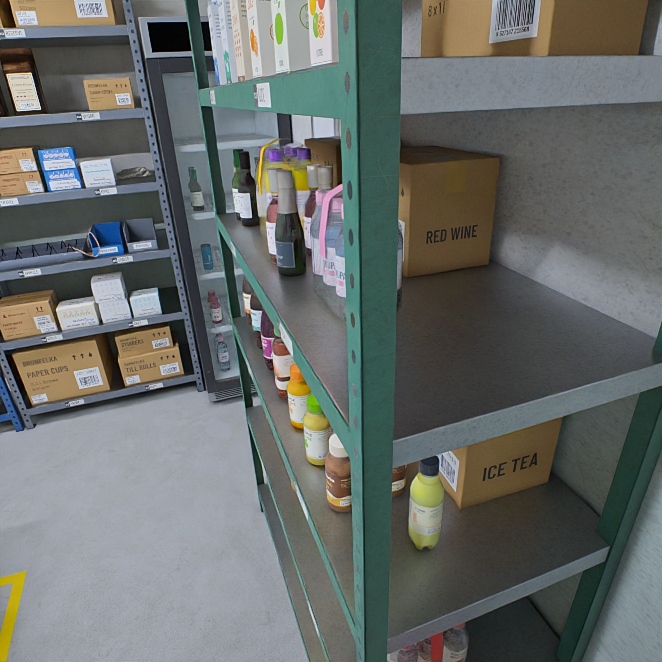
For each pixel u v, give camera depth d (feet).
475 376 2.004
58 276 9.139
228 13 3.297
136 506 6.943
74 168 7.321
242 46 2.925
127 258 8.042
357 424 1.603
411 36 3.766
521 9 1.895
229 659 4.980
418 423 1.741
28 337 8.072
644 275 2.257
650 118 2.079
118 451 8.053
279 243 3.081
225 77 3.946
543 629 3.430
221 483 7.300
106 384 8.938
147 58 6.417
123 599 5.633
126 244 8.595
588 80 1.326
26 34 6.355
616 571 2.764
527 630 3.430
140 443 8.221
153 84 6.523
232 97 2.718
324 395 1.975
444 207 2.927
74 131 8.244
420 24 3.616
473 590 2.409
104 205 8.901
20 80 6.660
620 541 2.588
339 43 1.153
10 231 8.542
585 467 2.859
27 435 8.528
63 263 7.749
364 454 1.620
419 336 2.344
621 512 2.481
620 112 2.210
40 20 6.419
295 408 3.551
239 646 5.099
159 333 8.969
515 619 3.508
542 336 2.291
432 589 2.425
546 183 2.735
